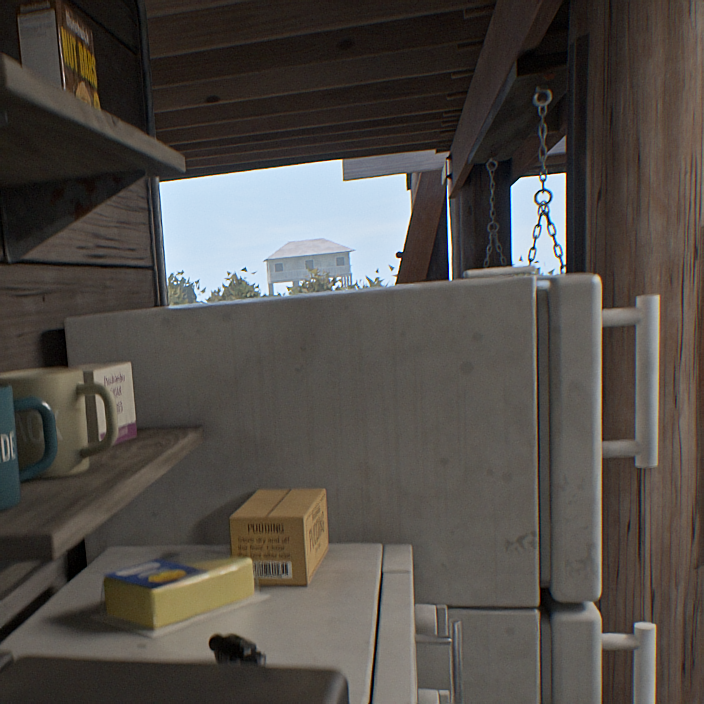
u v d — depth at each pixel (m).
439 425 1.105
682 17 1.557
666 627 1.739
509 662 1.133
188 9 2.381
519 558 1.107
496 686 1.143
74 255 1.368
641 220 1.625
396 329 1.099
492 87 2.682
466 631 1.141
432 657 1.159
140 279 1.702
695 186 1.606
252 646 0.740
